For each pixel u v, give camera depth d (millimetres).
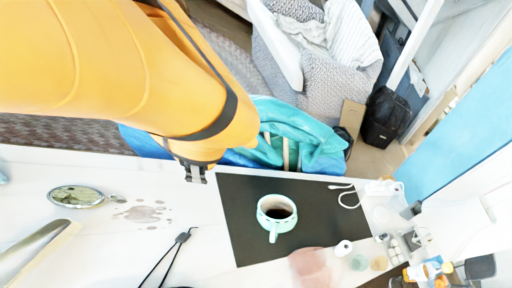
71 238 249
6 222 223
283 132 449
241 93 127
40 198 244
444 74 1968
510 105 793
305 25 1274
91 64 52
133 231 288
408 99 2060
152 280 283
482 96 871
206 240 344
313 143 511
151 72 69
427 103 2199
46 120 654
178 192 342
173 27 96
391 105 1647
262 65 1330
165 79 75
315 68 1107
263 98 397
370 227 666
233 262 359
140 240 290
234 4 1352
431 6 1286
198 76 89
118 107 66
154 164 333
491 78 826
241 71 1294
